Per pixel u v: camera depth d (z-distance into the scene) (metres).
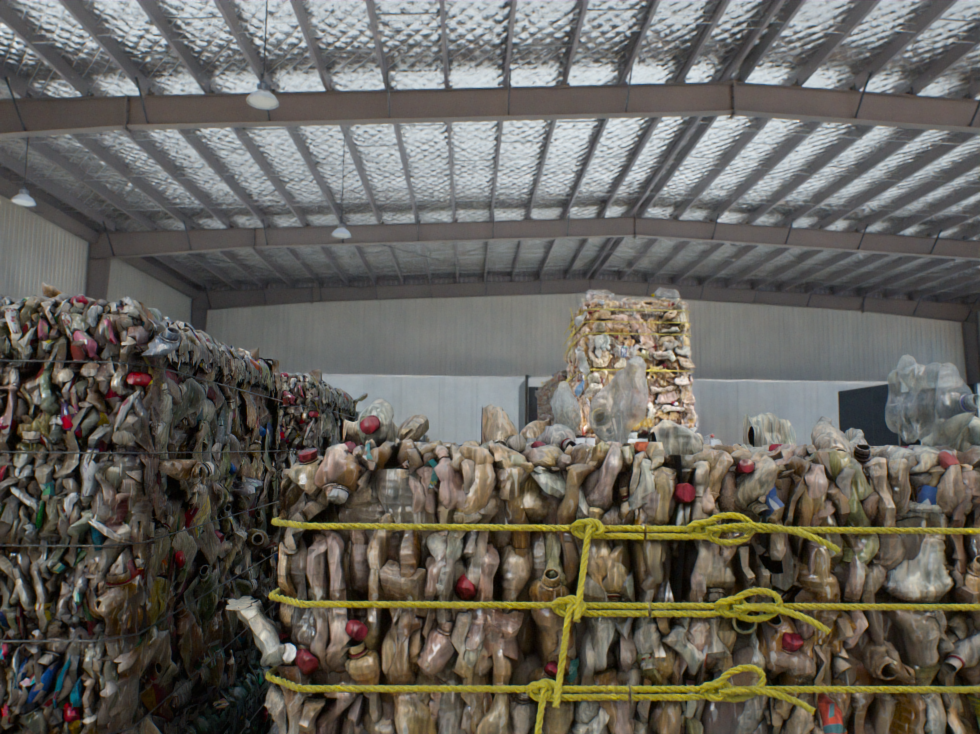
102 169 20.378
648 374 7.790
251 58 14.536
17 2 12.901
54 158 19.048
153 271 29.469
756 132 18.569
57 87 15.856
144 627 1.320
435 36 14.471
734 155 20.068
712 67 16.097
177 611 1.458
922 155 20.022
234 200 23.242
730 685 1.206
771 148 20.148
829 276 33.028
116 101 15.813
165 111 15.824
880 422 13.874
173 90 16.184
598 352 7.616
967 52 14.522
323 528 1.217
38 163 19.797
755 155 20.628
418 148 19.813
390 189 22.827
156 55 14.757
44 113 15.741
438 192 23.266
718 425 19.825
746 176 22.218
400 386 19.670
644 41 14.957
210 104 15.868
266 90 10.922
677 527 1.235
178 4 13.123
